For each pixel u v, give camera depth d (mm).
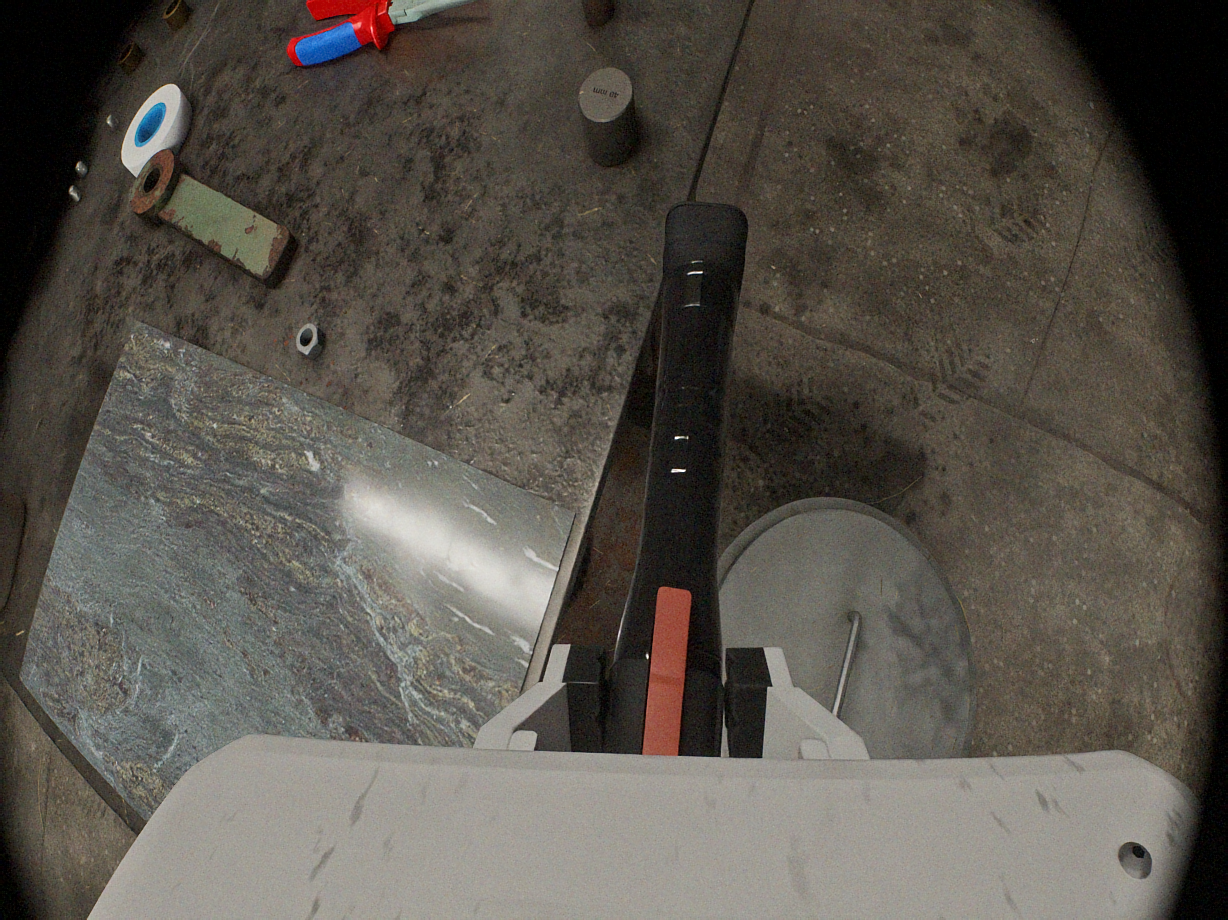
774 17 1414
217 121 485
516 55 434
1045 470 1113
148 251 471
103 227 494
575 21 431
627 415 1282
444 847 89
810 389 1225
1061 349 1148
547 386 377
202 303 444
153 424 429
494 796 96
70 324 478
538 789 97
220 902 81
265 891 83
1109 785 85
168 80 519
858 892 77
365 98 453
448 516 371
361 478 386
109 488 427
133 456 428
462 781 100
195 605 392
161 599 399
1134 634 1027
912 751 633
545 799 95
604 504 1024
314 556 382
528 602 352
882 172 1287
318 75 470
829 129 1328
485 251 404
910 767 95
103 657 400
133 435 432
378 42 443
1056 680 1043
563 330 382
